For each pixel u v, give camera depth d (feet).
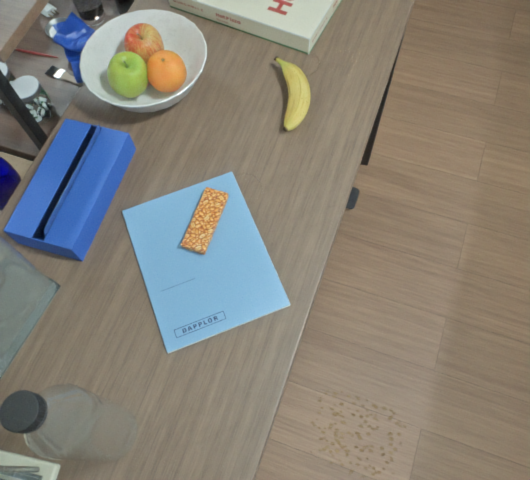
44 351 2.635
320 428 5.255
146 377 2.555
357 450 5.153
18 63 4.167
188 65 3.280
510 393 5.304
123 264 2.813
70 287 2.773
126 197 2.988
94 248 2.862
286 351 2.573
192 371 2.556
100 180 2.850
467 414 5.241
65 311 2.718
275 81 3.287
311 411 5.328
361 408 5.316
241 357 2.572
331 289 5.862
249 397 2.491
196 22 3.535
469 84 6.962
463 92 6.912
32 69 4.133
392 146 6.615
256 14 3.348
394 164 6.502
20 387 2.565
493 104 6.807
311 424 5.276
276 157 3.050
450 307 5.707
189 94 3.278
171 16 3.251
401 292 5.806
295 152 3.058
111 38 3.276
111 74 3.015
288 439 5.227
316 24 3.286
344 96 3.211
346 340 5.613
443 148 6.564
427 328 5.624
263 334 2.615
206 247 2.767
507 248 5.961
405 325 5.649
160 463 2.388
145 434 2.444
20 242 2.866
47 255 2.859
